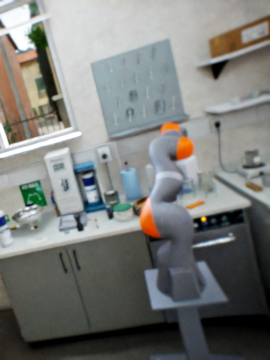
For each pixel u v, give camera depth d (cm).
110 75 231.3
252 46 190.7
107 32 226.0
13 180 261.9
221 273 192.0
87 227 210.5
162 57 222.7
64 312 217.9
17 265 214.1
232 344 194.3
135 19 220.9
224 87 223.3
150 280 163.4
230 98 224.5
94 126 244.6
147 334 218.3
